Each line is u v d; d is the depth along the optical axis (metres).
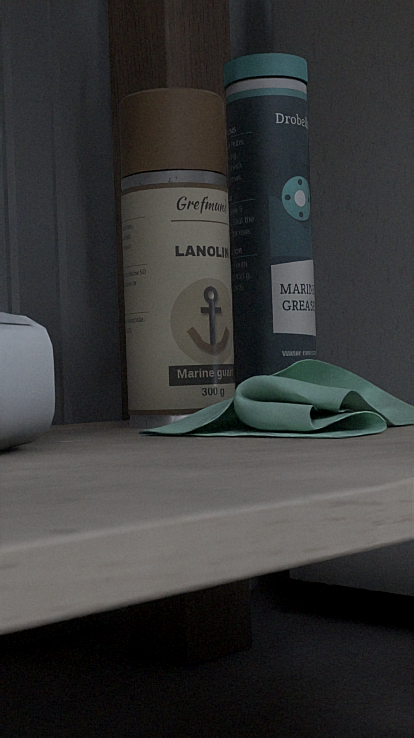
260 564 0.265
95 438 0.561
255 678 0.780
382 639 0.877
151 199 0.638
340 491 0.288
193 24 0.836
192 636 0.819
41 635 0.916
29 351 0.471
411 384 0.883
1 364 0.445
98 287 0.969
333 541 0.284
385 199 0.897
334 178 0.935
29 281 0.917
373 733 0.654
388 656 0.826
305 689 0.749
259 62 0.701
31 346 0.473
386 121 0.895
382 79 0.896
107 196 1.012
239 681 0.774
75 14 0.959
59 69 0.945
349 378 0.615
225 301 0.652
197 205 0.638
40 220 0.927
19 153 0.914
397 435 0.499
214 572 0.254
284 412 0.527
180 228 0.635
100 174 0.974
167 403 0.636
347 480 0.310
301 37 0.958
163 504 0.269
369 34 0.905
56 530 0.230
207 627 0.830
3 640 0.890
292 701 0.723
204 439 0.520
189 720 0.691
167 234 0.635
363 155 0.912
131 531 0.237
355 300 0.922
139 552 0.238
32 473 0.369
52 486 0.323
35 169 0.925
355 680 0.766
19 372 0.460
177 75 0.823
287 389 0.538
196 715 0.700
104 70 1.014
